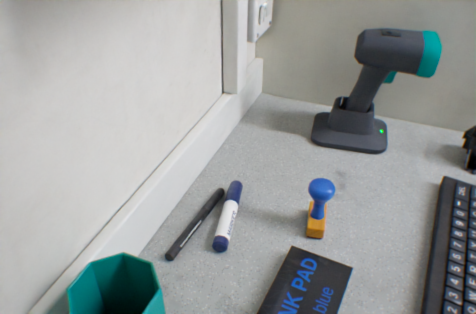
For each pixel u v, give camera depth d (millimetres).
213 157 670
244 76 691
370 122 670
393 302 464
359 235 541
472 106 698
